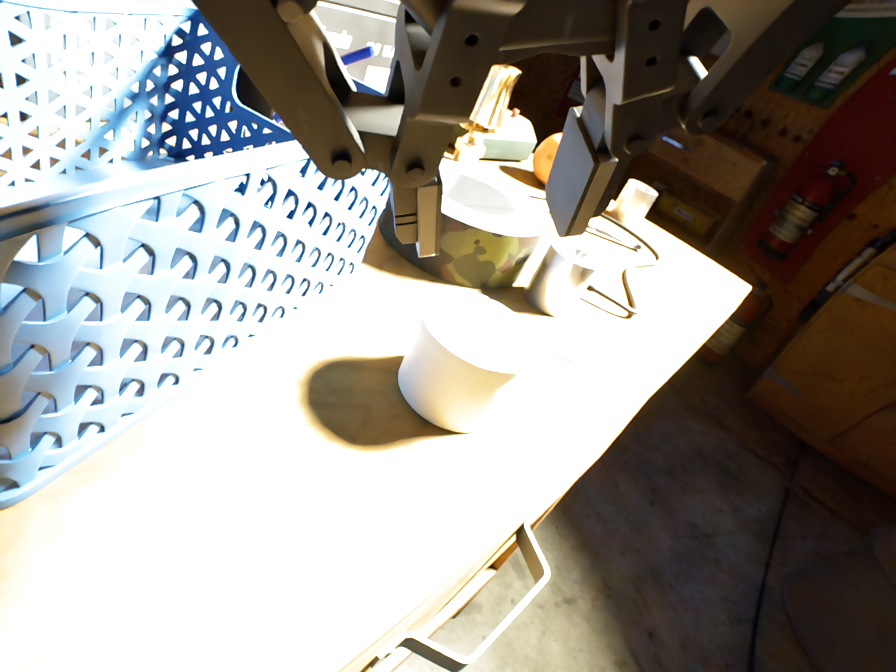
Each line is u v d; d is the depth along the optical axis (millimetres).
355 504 210
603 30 101
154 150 384
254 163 179
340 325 301
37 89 283
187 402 224
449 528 215
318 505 205
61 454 175
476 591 922
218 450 210
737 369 2475
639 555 1366
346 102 125
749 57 108
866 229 2121
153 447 202
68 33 283
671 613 1241
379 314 323
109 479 185
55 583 152
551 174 169
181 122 385
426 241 157
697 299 523
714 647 1205
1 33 256
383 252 391
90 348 161
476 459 251
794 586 1400
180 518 183
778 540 1579
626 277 496
